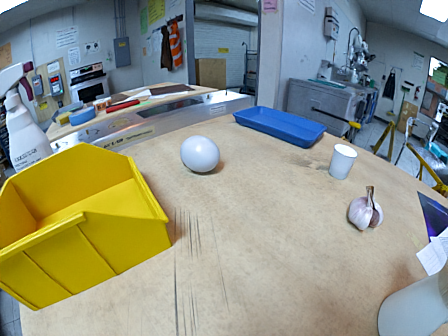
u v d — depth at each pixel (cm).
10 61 144.4
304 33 144.4
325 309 13.8
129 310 13.9
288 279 17.2
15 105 15.2
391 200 25.9
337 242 20.4
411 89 286.4
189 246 20.9
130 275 17.1
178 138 45.5
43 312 10.3
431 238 16.7
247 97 64.4
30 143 19.3
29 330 7.5
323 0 138.7
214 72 303.3
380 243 19.1
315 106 139.1
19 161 18.5
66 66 253.9
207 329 13.2
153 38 284.8
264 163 35.9
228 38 491.4
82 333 10.4
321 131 43.4
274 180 31.4
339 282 16.0
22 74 14.1
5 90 12.7
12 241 11.7
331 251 19.4
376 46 314.5
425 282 7.8
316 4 134.5
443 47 145.1
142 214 24.0
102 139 36.5
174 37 213.5
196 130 49.6
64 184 22.4
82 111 54.9
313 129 49.8
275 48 133.0
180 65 242.4
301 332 12.3
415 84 270.1
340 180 31.3
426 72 226.4
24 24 127.2
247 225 23.6
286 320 13.6
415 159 222.4
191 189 29.5
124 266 17.1
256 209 25.9
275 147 41.5
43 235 9.3
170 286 16.6
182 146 31.0
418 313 6.5
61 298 12.4
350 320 12.1
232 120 56.3
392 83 323.4
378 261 16.9
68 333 9.8
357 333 10.7
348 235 21.1
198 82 294.6
